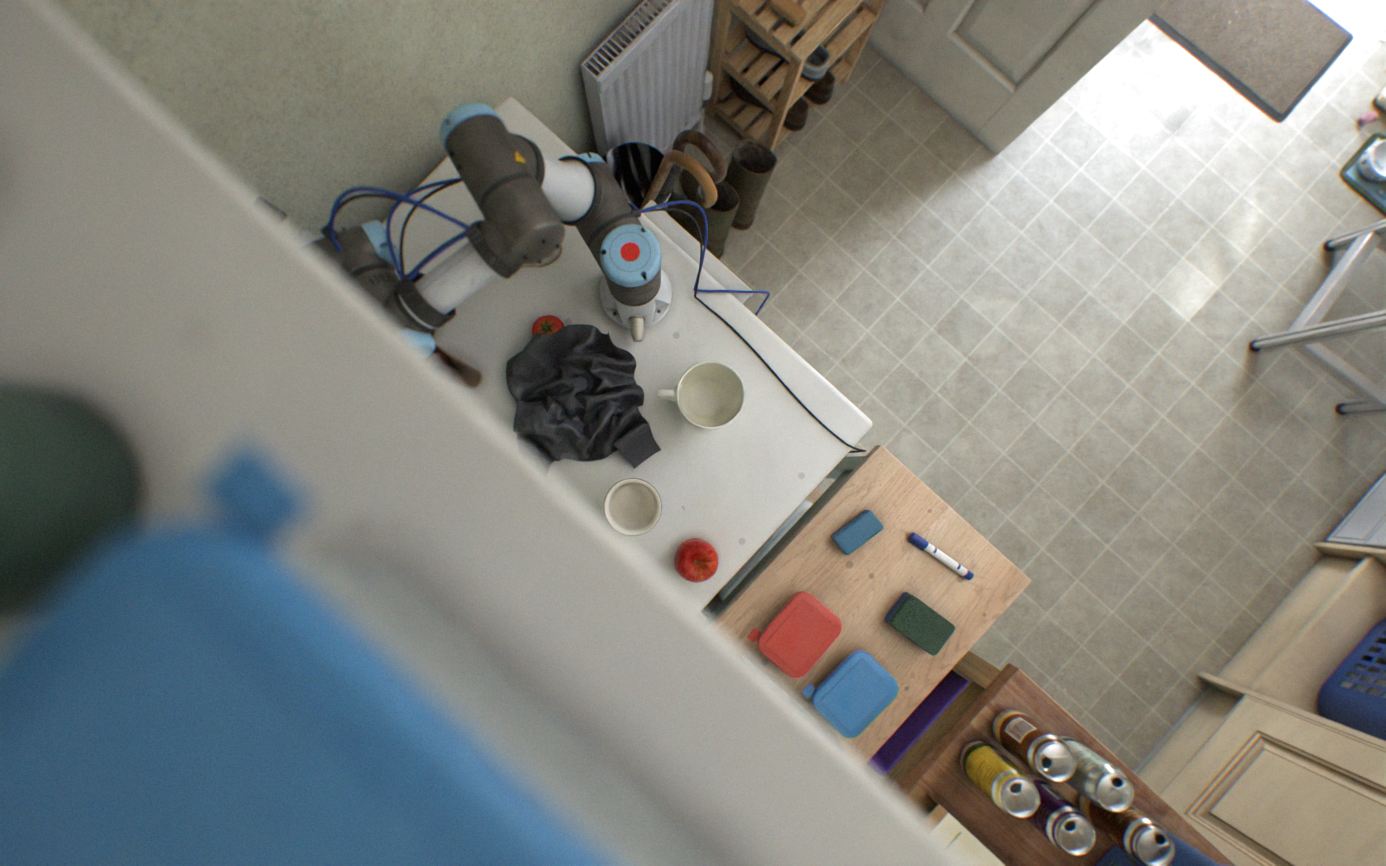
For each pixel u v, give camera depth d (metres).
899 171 1.895
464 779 0.114
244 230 0.205
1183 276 1.877
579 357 0.956
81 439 0.182
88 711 0.113
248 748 0.113
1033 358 1.865
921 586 0.990
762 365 1.008
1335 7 1.921
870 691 0.929
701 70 1.519
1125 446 1.851
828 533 0.994
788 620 0.935
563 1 1.063
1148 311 1.872
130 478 0.194
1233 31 1.911
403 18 0.838
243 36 0.692
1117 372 1.862
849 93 1.908
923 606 0.956
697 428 1.003
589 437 0.959
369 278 0.673
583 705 0.197
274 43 0.725
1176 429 1.853
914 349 1.867
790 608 0.937
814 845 0.195
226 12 0.660
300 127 0.838
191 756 0.113
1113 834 0.844
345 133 0.906
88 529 0.180
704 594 0.989
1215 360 1.864
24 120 0.207
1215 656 1.818
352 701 0.114
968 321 1.871
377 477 0.201
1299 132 1.900
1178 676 1.815
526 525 0.200
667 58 1.337
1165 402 1.857
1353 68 1.911
